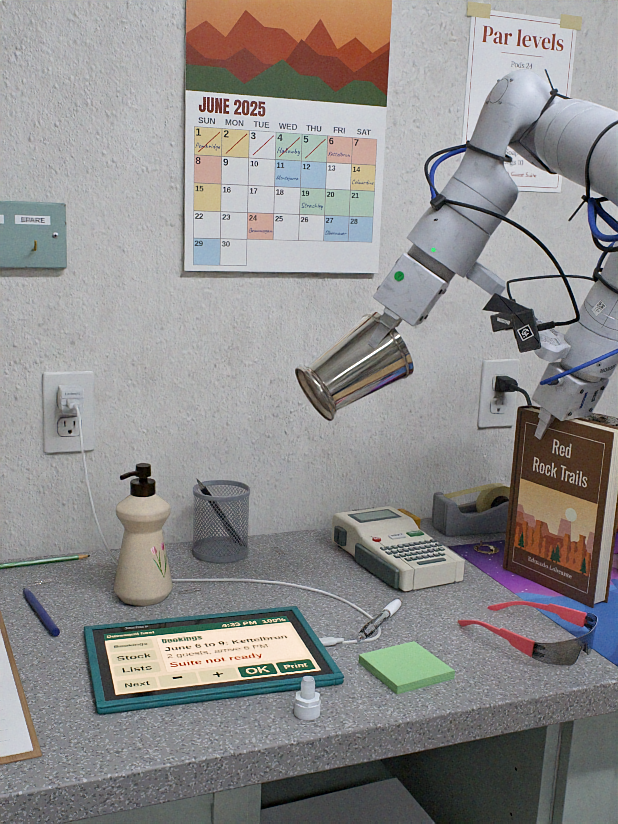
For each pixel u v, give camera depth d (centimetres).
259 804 95.2
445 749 130.6
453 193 95.0
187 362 133.6
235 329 135.2
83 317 126.8
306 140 131.6
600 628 114.0
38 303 124.2
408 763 141.7
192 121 125.2
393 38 134.0
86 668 99.6
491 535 145.2
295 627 109.1
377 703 95.0
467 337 149.9
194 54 123.5
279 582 123.2
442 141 140.5
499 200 94.2
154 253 128.4
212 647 103.4
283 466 143.0
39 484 129.7
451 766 129.2
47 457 129.3
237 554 130.5
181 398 134.5
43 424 127.7
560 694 99.0
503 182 93.6
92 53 119.6
